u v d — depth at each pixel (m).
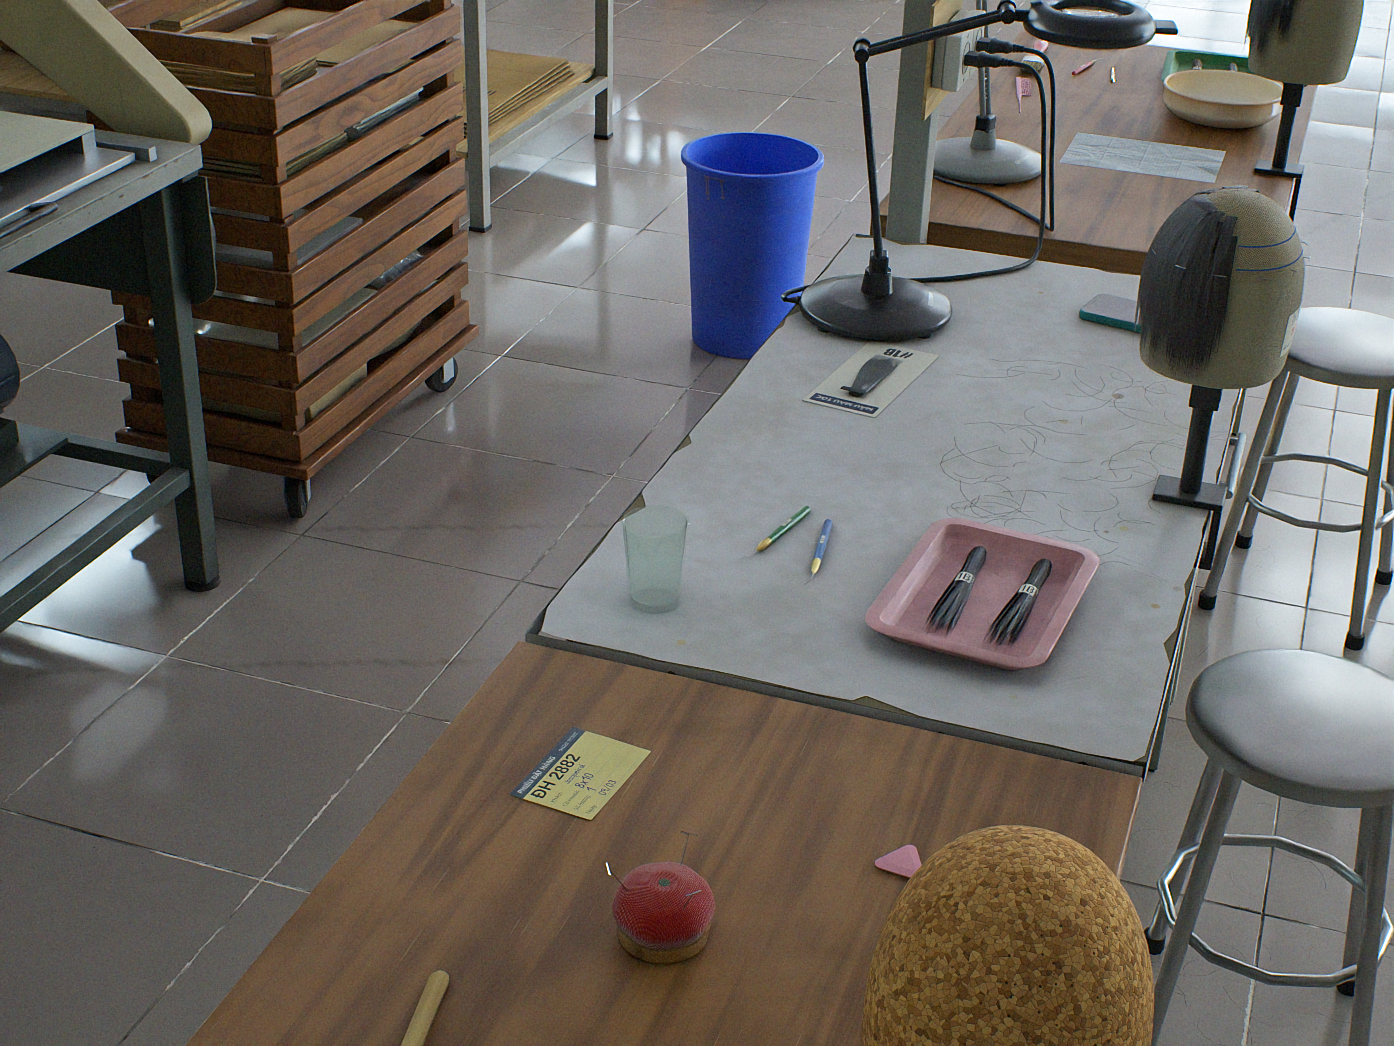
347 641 3.081
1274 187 2.896
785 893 1.427
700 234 4.000
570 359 4.077
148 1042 2.293
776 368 2.261
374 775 2.770
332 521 3.428
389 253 3.484
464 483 3.569
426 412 3.831
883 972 0.953
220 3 5.206
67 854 2.595
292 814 2.685
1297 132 3.147
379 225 3.422
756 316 4.046
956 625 1.759
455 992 1.325
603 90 5.343
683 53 6.232
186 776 2.755
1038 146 3.042
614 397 3.917
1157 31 2.192
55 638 3.065
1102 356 2.319
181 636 3.080
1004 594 1.810
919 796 1.536
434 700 2.942
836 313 2.356
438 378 3.886
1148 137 3.100
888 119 5.657
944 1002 0.915
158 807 2.691
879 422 2.140
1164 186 2.886
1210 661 3.101
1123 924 0.942
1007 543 1.881
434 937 1.374
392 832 1.478
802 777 1.554
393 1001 1.316
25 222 2.489
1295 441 3.824
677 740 1.595
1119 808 1.530
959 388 2.226
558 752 1.575
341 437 3.427
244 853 2.608
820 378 2.240
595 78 5.300
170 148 2.832
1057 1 2.238
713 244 3.983
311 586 3.228
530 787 1.532
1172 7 6.964
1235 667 2.198
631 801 1.520
